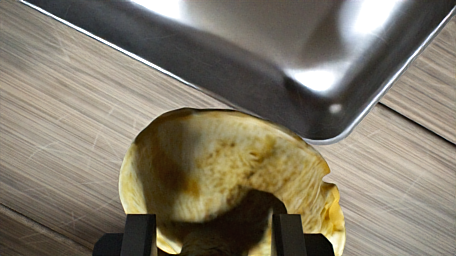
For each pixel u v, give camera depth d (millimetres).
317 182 253
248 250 248
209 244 241
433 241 367
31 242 420
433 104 327
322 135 318
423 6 296
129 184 268
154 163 254
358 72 320
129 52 310
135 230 231
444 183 348
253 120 245
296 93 329
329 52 318
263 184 243
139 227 232
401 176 350
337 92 327
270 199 243
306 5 309
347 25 310
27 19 341
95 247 231
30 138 379
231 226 244
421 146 339
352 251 380
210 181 243
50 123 371
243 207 243
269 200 243
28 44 348
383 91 298
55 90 359
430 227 363
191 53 322
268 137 246
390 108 336
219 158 243
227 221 243
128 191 269
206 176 243
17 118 373
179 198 246
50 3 309
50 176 390
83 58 347
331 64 321
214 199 243
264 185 243
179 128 248
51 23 339
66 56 348
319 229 255
